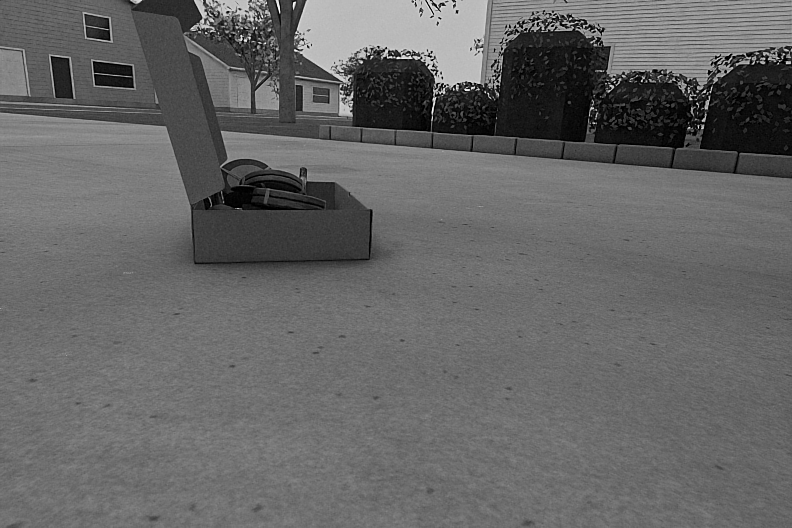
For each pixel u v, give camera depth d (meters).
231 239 0.684
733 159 2.749
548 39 3.255
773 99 2.781
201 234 0.672
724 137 2.929
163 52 0.586
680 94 3.044
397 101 3.943
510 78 3.453
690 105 3.059
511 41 3.653
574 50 3.228
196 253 0.677
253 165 0.922
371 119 4.097
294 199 0.693
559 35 3.311
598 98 3.317
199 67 0.947
